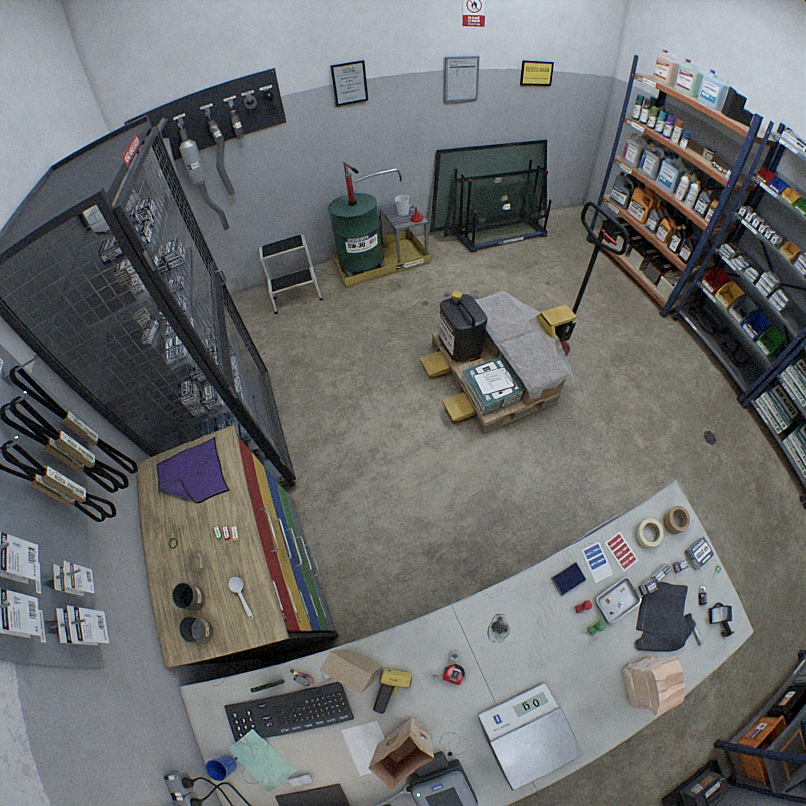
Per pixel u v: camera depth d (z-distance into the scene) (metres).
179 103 1.857
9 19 0.473
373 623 1.985
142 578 1.198
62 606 0.726
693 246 2.464
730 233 2.357
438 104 2.573
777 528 1.987
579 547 1.289
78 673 0.666
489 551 2.161
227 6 1.437
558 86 2.631
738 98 1.451
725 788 1.044
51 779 0.368
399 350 2.932
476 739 0.977
